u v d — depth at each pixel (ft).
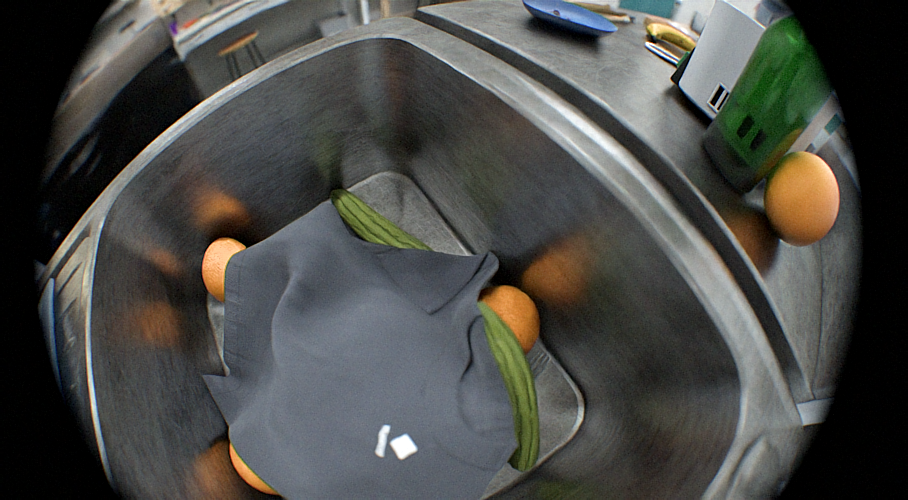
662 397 0.501
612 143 0.515
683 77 0.657
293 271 0.820
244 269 0.834
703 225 0.492
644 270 0.475
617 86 0.659
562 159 0.540
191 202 0.763
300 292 0.800
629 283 0.524
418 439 0.551
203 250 0.929
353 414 0.585
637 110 0.604
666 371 0.494
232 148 0.767
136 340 0.443
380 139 1.161
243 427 0.587
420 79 0.817
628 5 3.960
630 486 0.368
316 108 0.891
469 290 0.944
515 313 0.782
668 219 0.435
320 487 0.446
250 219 1.022
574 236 0.617
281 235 0.859
